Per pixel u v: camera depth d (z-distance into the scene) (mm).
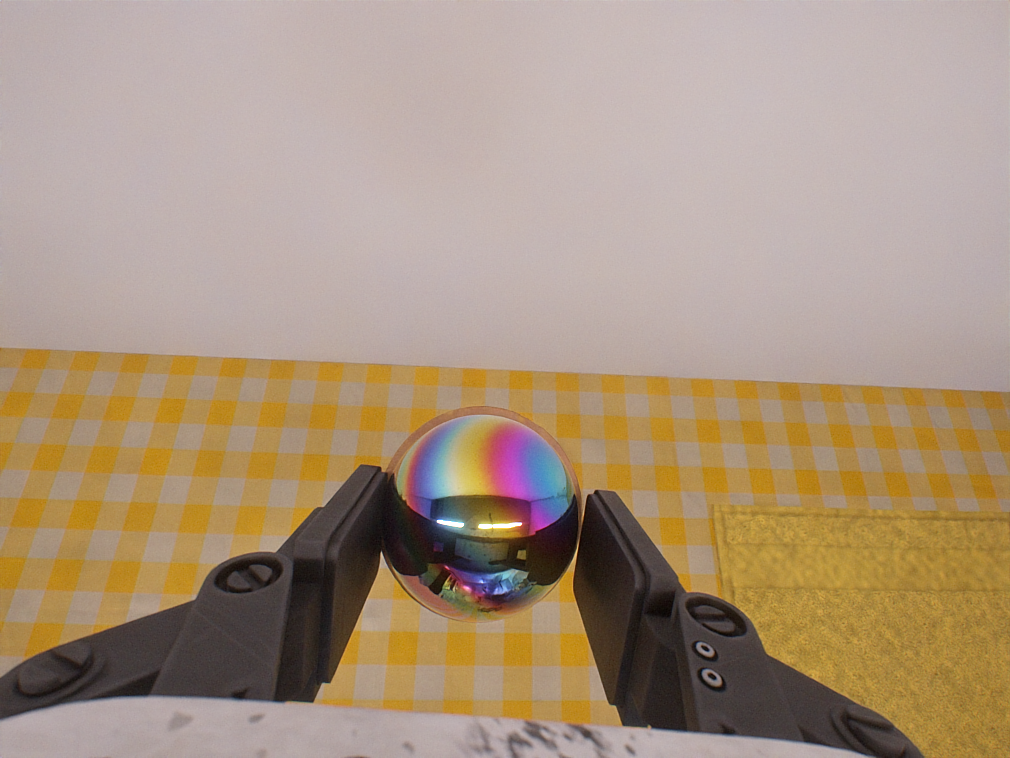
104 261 264
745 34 129
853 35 128
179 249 249
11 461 389
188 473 396
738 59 136
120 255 257
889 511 423
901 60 135
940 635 387
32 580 359
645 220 214
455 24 129
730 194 195
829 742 53
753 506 416
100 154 181
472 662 360
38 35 133
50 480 386
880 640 382
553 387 449
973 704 369
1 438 396
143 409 413
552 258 249
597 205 205
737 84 145
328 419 422
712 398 456
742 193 194
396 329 356
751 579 393
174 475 395
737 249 236
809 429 451
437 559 81
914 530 418
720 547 401
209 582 60
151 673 51
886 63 136
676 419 445
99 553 369
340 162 183
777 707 51
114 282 289
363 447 415
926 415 466
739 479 428
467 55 138
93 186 200
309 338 380
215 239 239
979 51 131
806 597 391
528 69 142
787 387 466
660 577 73
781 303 294
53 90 152
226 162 184
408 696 349
